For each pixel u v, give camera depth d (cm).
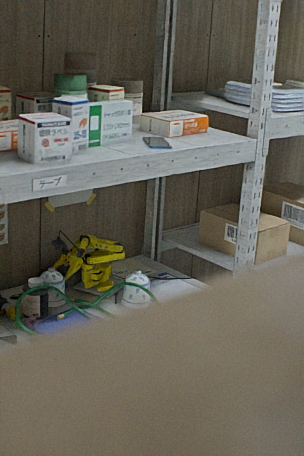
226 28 303.2
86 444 26.1
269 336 35.3
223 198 334.1
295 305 39.0
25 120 192.9
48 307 241.1
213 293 40.0
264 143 244.7
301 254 46.6
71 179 194.8
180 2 281.8
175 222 317.2
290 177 364.5
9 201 183.5
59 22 247.8
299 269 44.1
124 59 271.9
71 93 220.9
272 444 26.7
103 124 216.5
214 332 35.4
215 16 296.8
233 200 339.4
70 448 25.8
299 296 40.2
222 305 38.5
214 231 285.0
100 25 259.8
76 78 219.8
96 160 200.6
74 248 253.8
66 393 29.4
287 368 32.3
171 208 312.9
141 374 31.2
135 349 33.4
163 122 234.6
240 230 256.0
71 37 253.0
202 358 32.9
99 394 29.5
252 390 30.4
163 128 235.1
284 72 337.5
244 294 40.1
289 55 336.4
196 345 34.1
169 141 230.2
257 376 31.5
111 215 291.0
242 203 252.9
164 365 32.1
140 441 26.5
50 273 247.1
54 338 33.9
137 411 28.5
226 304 38.7
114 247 256.0
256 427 27.7
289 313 38.0
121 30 266.8
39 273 275.1
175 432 27.2
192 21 289.1
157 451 26.0
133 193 295.5
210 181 324.7
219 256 279.8
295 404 29.4
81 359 32.2
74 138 204.6
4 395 28.9
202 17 292.1
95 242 253.3
